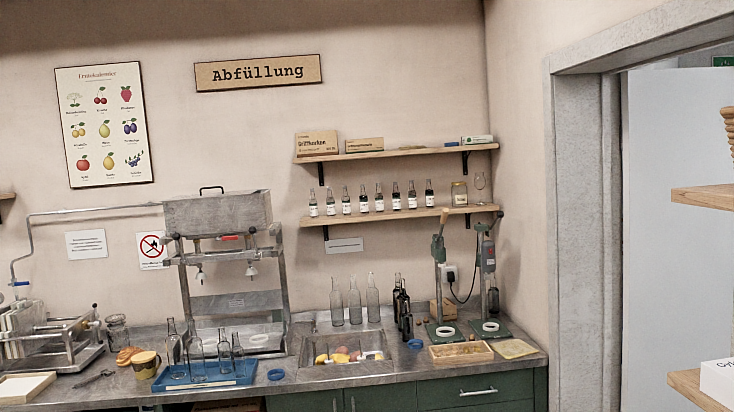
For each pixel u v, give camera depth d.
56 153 2.393
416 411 1.977
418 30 2.439
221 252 2.211
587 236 1.819
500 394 1.993
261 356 2.142
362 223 2.544
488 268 2.202
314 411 1.947
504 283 2.483
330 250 2.546
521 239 2.196
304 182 2.497
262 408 2.155
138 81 2.364
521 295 2.251
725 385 0.729
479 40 2.466
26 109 2.356
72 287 2.484
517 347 2.057
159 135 2.418
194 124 2.423
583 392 1.901
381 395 1.957
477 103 2.506
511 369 1.955
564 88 1.741
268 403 1.950
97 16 2.325
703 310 1.847
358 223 2.543
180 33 2.363
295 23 2.394
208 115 2.422
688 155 1.760
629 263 1.794
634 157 1.743
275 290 2.353
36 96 2.352
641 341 1.839
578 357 1.880
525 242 2.150
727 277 1.838
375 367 1.991
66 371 2.091
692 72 1.722
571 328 1.862
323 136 2.304
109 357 2.274
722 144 1.767
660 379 1.868
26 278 2.461
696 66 2.561
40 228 2.434
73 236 2.446
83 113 2.365
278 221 2.513
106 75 2.350
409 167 2.524
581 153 1.776
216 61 2.377
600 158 1.784
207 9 2.357
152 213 2.464
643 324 1.830
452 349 2.083
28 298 2.475
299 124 2.458
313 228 2.530
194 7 2.352
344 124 2.474
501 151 2.367
